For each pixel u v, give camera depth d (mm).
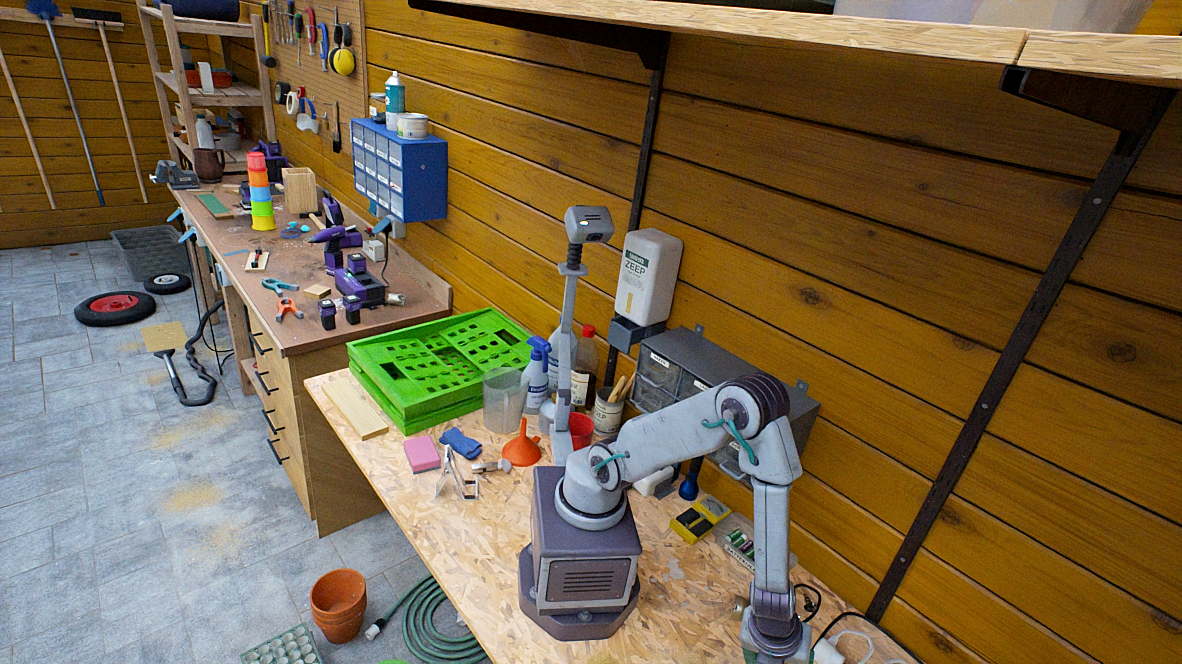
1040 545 876
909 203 903
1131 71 291
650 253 1222
